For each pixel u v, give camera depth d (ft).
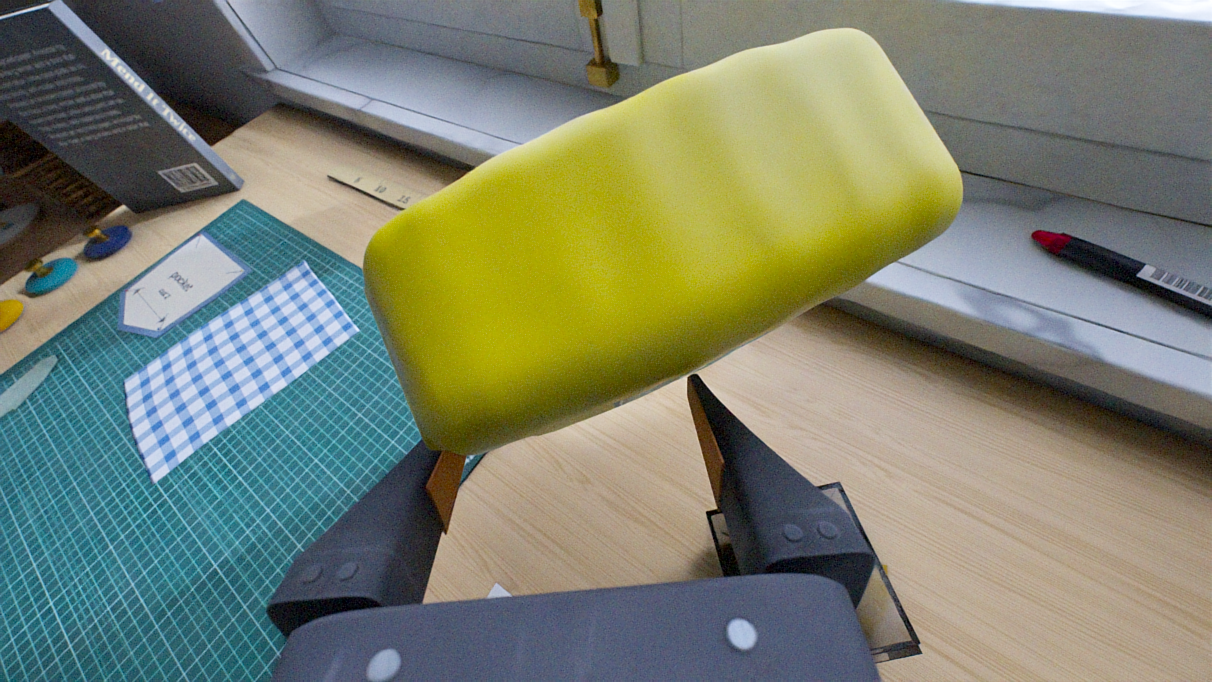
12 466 1.464
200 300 1.752
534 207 0.367
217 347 1.602
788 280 0.360
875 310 1.257
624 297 0.354
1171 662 0.799
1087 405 1.046
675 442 1.159
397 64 2.252
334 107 2.194
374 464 1.255
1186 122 0.938
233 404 1.450
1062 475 0.980
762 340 1.275
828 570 0.358
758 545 0.367
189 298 1.769
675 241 0.358
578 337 0.349
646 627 0.289
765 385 1.202
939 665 0.847
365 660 0.284
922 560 0.939
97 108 1.802
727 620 0.290
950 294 1.074
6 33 1.573
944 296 1.073
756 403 1.179
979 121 1.162
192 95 4.010
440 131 1.845
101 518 1.305
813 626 0.286
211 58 2.977
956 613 0.884
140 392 1.544
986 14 0.988
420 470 0.465
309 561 0.370
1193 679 0.784
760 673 0.264
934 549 0.946
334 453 1.295
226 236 1.965
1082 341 0.963
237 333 1.624
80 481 1.388
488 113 1.859
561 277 0.356
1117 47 0.915
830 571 0.359
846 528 0.366
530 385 0.354
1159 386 0.907
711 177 0.369
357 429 1.325
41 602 1.197
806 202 0.366
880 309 1.174
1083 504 0.945
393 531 0.395
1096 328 0.973
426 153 2.118
